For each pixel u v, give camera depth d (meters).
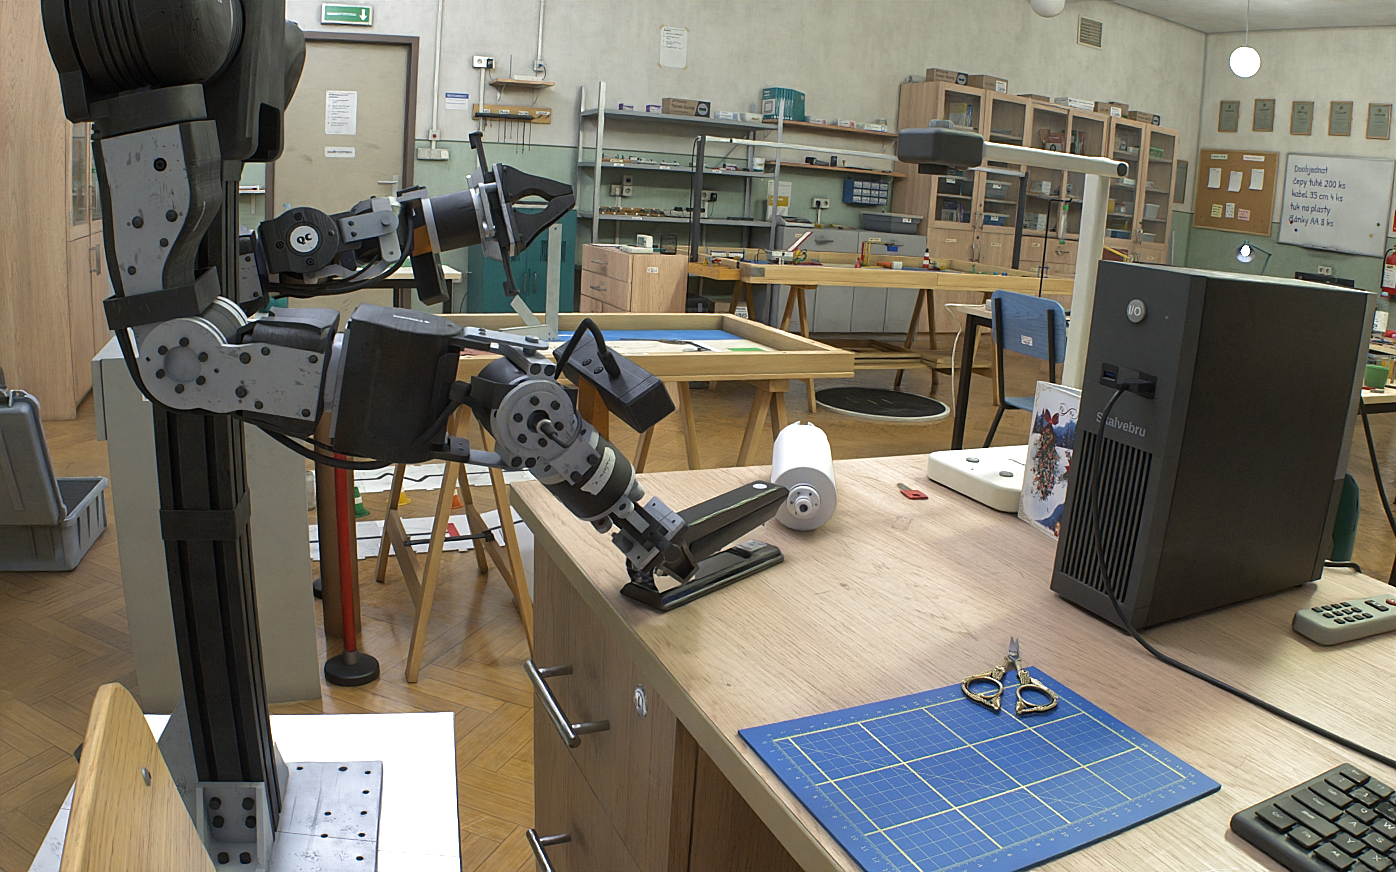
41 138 3.571
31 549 2.336
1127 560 0.732
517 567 2.082
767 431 4.500
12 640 1.981
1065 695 0.631
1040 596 0.810
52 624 2.088
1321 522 0.828
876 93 7.691
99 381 1.613
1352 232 7.849
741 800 0.748
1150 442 0.707
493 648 2.238
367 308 0.616
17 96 3.480
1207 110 9.253
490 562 2.752
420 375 0.600
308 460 3.583
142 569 1.722
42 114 3.548
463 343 0.609
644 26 6.774
